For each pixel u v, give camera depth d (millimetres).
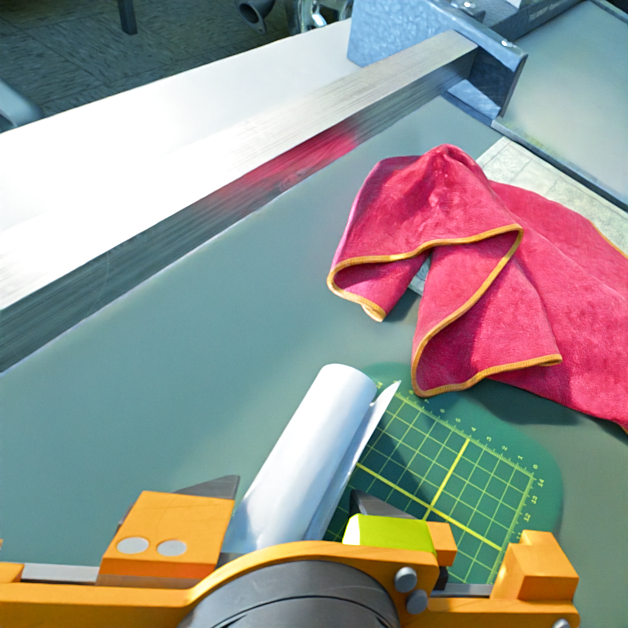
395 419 263
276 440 235
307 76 465
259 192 275
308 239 314
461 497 251
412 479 247
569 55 746
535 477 274
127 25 1610
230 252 286
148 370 231
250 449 229
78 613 101
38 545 180
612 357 333
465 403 285
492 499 257
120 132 343
